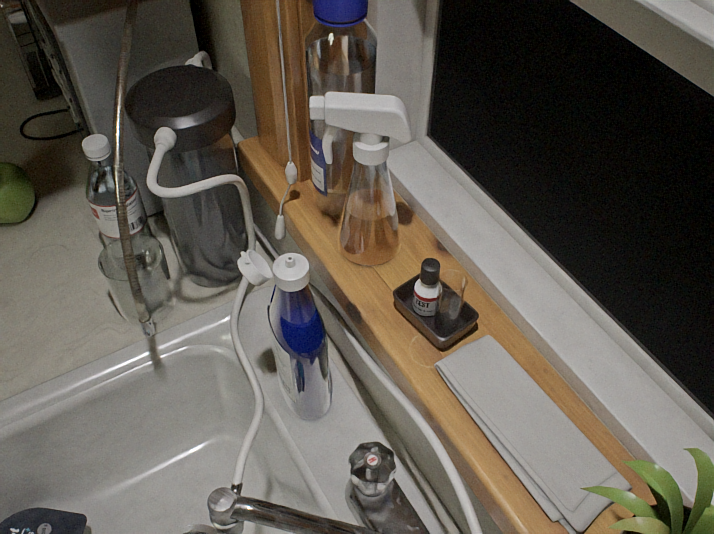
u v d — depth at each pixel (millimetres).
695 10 372
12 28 1137
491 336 670
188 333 914
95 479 959
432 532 748
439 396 629
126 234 720
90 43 831
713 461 565
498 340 667
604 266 616
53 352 910
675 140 495
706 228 501
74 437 889
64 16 809
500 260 703
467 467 597
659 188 525
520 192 684
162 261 1010
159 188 700
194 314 949
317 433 822
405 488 779
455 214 744
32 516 879
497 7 607
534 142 635
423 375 643
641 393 605
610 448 596
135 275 735
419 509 764
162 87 789
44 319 944
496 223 736
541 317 658
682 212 515
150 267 1003
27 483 898
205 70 811
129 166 975
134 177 991
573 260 652
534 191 664
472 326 663
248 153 842
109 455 947
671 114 489
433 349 661
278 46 701
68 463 914
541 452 586
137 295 743
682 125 485
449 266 726
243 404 951
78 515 890
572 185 612
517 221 709
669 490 432
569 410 619
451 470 586
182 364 906
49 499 937
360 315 693
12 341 921
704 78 390
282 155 813
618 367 622
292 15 653
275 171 821
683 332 562
